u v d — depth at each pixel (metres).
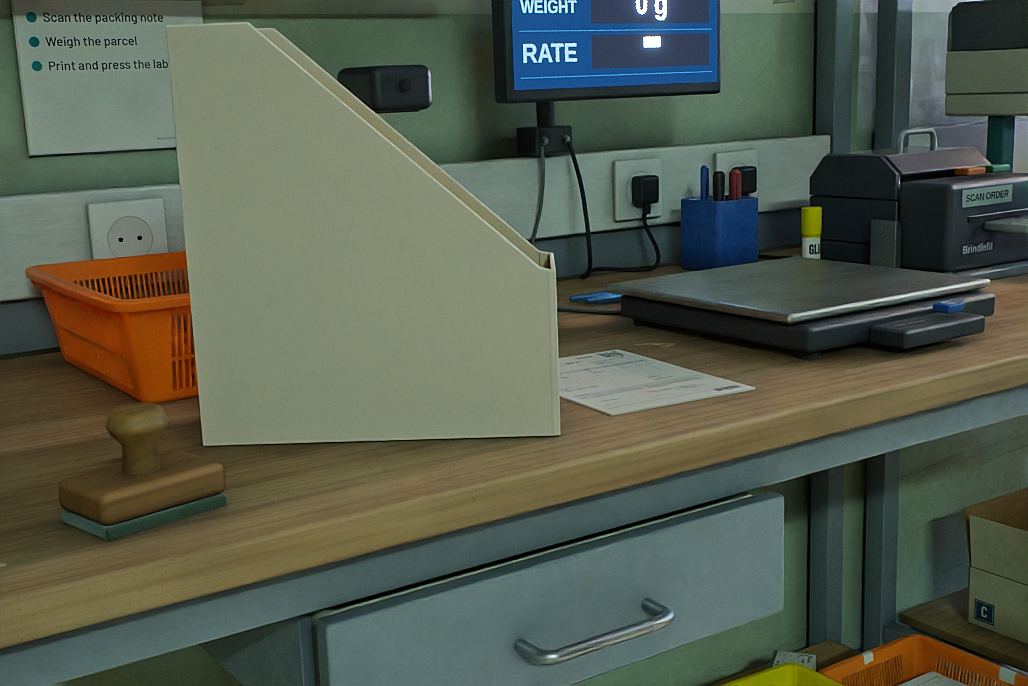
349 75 1.289
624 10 1.565
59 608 0.724
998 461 2.482
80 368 1.294
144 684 1.569
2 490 0.902
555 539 0.963
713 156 1.891
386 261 0.958
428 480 0.886
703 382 1.132
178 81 0.935
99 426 1.068
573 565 0.952
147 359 1.119
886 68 2.088
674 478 1.022
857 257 1.724
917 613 2.280
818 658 2.118
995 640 2.163
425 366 0.974
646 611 1.001
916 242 1.641
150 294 1.399
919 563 2.393
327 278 0.962
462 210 0.949
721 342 1.309
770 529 1.066
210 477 0.835
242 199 0.951
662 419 1.021
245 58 0.930
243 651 0.980
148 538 0.791
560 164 1.739
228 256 0.961
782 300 1.273
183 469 0.829
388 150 0.941
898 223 1.650
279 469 0.925
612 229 1.808
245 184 0.949
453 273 0.959
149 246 1.431
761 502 1.056
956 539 2.445
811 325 1.204
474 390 0.977
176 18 1.459
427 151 1.676
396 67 1.264
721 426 0.996
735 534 1.043
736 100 1.964
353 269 0.960
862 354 1.229
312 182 0.947
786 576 2.193
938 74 2.214
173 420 1.078
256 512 0.832
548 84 1.520
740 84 1.964
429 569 0.904
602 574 0.969
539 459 0.925
